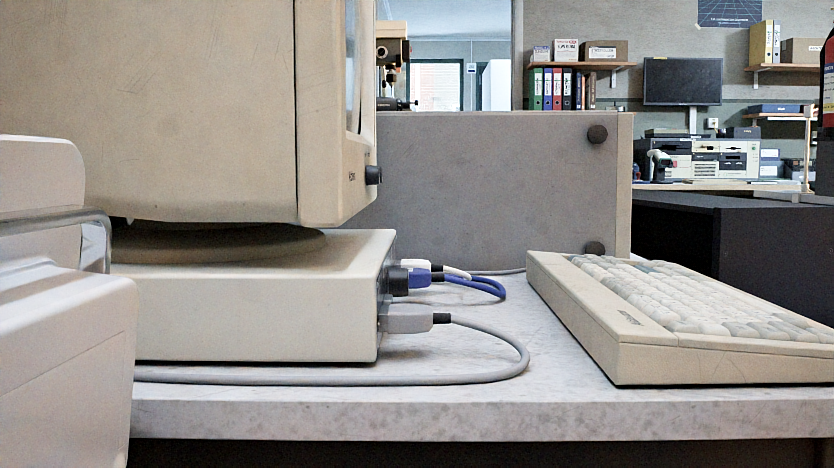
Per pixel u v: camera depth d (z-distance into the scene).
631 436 0.399
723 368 0.409
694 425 0.397
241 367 0.463
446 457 0.431
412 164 0.853
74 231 0.361
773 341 0.416
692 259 1.904
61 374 0.272
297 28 0.438
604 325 0.441
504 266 0.864
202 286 0.455
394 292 0.588
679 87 4.372
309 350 0.458
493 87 6.816
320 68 0.439
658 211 2.078
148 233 0.542
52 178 0.332
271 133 0.446
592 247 0.851
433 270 0.710
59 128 0.477
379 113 0.848
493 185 0.854
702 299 0.535
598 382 0.428
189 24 0.442
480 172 0.853
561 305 0.583
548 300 0.646
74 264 0.365
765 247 1.567
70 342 0.277
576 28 4.434
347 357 0.458
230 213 0.458
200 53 0.444
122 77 0.456
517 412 0.398
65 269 0.327
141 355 0.461
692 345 0.408
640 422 0.398
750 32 4.385
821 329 0.447
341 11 0.440
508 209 0.857
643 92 4.386
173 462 0.435
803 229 1.575
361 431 0.401
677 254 1.985
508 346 0.514
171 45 0.445
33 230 0.270
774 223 1.564
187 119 0.449
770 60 4.199
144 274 0.457
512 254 0.863
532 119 0.845
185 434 0.403
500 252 0.863
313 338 0.457
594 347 0.467
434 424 0.400
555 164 0.850
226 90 0.445
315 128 0.443
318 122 0.443
